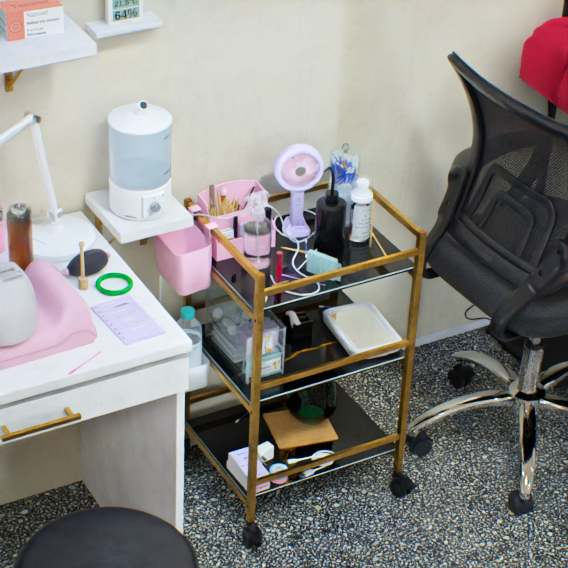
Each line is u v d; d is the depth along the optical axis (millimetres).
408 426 4154
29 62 3189
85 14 3406
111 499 3889
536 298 3764
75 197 3625
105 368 3179
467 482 4112
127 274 3441
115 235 3523
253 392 3652
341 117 4041
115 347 3225
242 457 3888
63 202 3616
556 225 3711
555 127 3469
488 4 4089
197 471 4105
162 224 3536
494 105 3716
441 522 3984
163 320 3308
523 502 3984
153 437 3532
